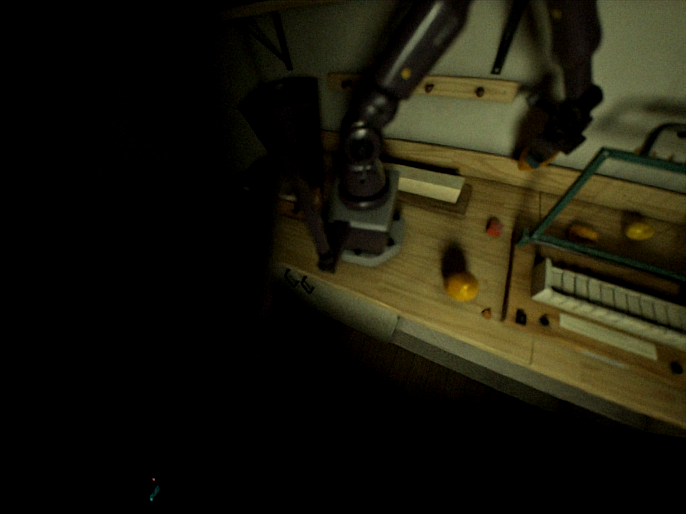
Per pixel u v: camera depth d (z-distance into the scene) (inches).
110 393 26.48
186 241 30.35
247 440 2.92
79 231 19.43
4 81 12.40
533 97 16.22
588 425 31.01
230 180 33.57
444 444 39.18
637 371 14.83
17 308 16.66
